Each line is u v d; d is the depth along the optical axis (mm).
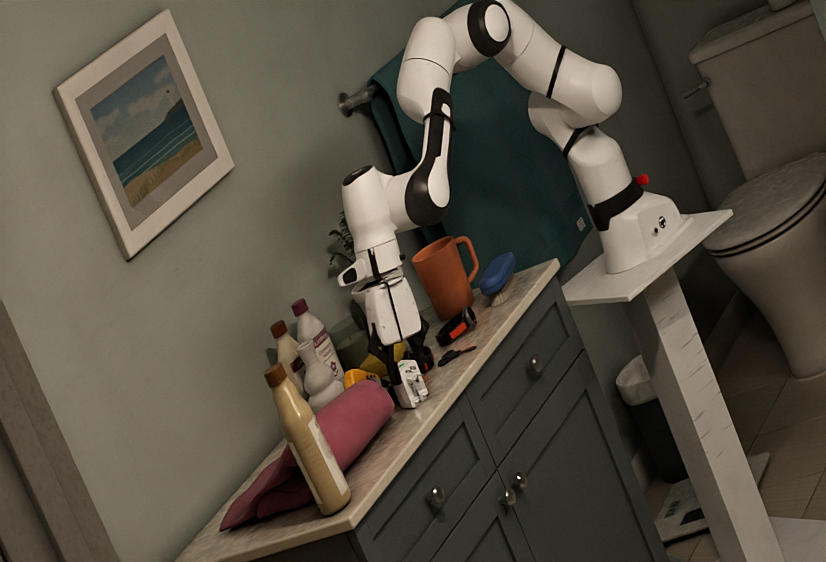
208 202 4323
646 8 6139
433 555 3848
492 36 4173
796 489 5029
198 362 4183
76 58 4084
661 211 4491
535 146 5273
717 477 4553
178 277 4191
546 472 4249
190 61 4346
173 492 4034
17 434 1802
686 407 4521
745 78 5835
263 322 4384
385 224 3978
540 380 4296
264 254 4439
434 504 3900
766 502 5057
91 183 4039
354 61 4884
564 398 4358
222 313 4280
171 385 4100
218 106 4423
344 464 3842
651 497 5475
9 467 1796
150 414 4031
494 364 4165
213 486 4135
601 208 4449
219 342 4251
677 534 5108
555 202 5283
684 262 6051
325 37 4808
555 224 5268
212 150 4352
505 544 4066
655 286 4484
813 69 5728
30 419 1830
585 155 4439
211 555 3872
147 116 4205
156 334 4098
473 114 5071
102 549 1867
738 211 5582
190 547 3988
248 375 4304
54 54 4033
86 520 1859
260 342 4361
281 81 4629
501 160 5129
